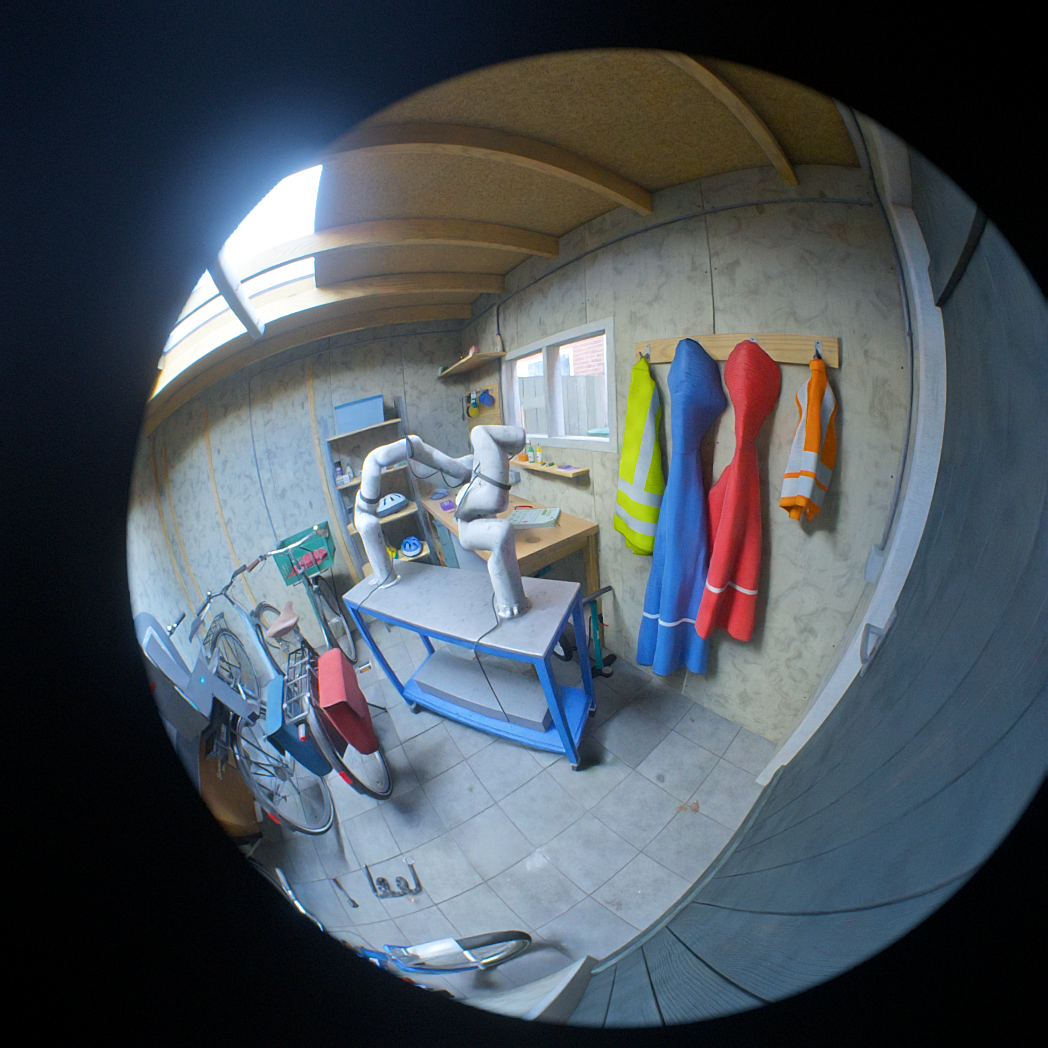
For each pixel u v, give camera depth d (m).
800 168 0.274
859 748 0.320
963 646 0.158
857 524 0.715
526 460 1.701
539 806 0.959
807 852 0.212
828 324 0.560
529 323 1.367
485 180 0.435
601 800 1.006
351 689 0.734
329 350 1.185
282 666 1.294
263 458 1.033
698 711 1.435
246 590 1.024
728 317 0.751
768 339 0.689
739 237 0.579
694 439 0.913
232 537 0.893
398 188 0.286
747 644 1.140
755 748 1.174
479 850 0.703
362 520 0.929
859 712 0.426
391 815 0.720
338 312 0.962
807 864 0.181
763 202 0.443
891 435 0.562
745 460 0.802
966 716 0.100
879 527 0.665
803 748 0.747
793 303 0.598
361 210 0.288
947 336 0.220
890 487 0.610
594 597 1.512
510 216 0.724
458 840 0.722
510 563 0.861
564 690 1.363
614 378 1.140
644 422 1.022
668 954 0.152
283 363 0.916
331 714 0.581
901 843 0.069
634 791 1.045
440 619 0.892
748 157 0.317
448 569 1.190
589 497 1.512
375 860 0.446
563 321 1.206
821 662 0.915
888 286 0.372
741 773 1.063
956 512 0.255
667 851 0.759
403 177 0.243
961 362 0.192
